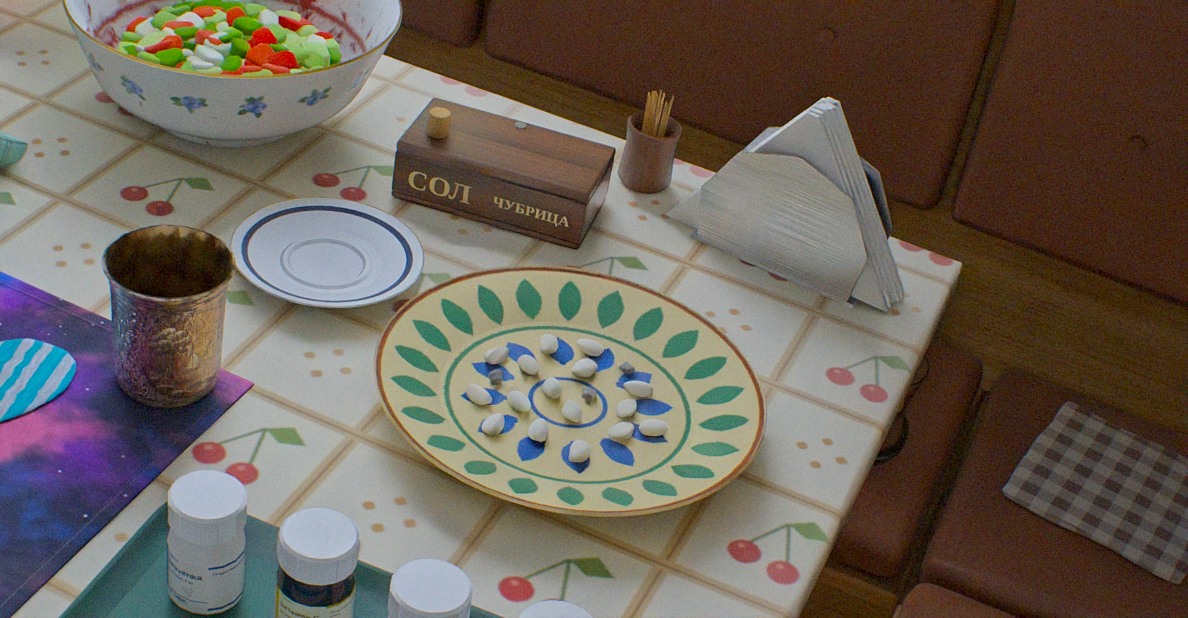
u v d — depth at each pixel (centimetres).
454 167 106.4
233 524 73.4
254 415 89.1
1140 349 159.0
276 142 112.3
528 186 105.7
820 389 99.6
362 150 113.2
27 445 83.7
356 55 116.5
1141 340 158.5
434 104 111.1
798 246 107.1
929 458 145.2
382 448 88.7
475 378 93.5
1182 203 146.1
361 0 117.2
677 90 161.2
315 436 88.6
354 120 116.3
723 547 86.8
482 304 98.0
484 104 121.3
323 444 88.2
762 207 107.1
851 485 92.8
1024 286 160.8
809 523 89.5
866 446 95.8
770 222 107.4
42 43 118.4
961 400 153.4
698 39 157.6
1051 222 152.3
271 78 102.0
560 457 89.2
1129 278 151.8
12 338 90.4
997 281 161.8
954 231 161.0
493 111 120.7
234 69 108.7
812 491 91.7
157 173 106.8
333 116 116.3
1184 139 143.2
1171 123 143.0
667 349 98.0
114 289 83.8
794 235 106.9
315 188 108.4
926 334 106.6
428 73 123.8
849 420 97.6
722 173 107.5
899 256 113.7
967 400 154.1
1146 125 144.0
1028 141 149.3
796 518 89.7
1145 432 153.7
